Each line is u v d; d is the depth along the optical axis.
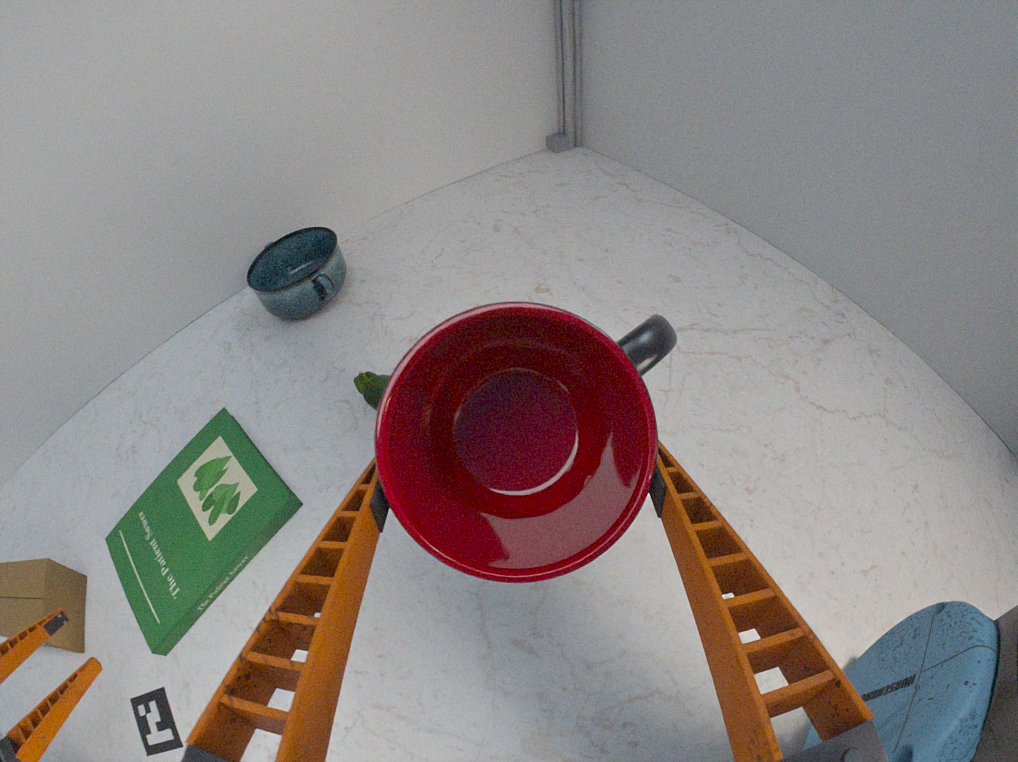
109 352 0.417
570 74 0.572
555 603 0.270
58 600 0.215
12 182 0.203
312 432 0.370
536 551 0.137
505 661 0.247
